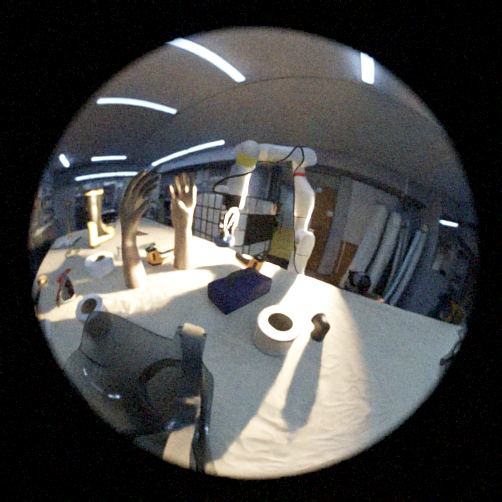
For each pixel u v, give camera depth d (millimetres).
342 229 2309
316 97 656
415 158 603
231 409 131
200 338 157
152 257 469
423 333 212
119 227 906
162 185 4819
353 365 214
